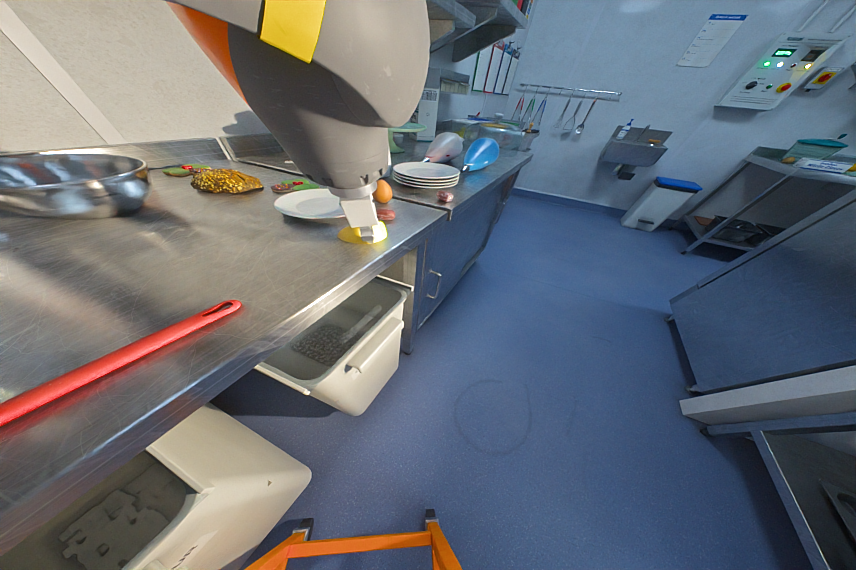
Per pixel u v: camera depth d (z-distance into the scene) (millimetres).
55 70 417
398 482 770
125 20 450
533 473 819
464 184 670
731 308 1074
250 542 513
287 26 102
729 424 894
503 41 1742
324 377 395
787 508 666
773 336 869
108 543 380
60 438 157
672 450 912
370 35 122
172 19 494
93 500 411
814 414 748
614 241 2312
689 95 1949
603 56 1975
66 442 156
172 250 324
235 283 285
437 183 610
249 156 708
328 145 205
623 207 2730
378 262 355
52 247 308
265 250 342
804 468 726
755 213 2323
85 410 171
